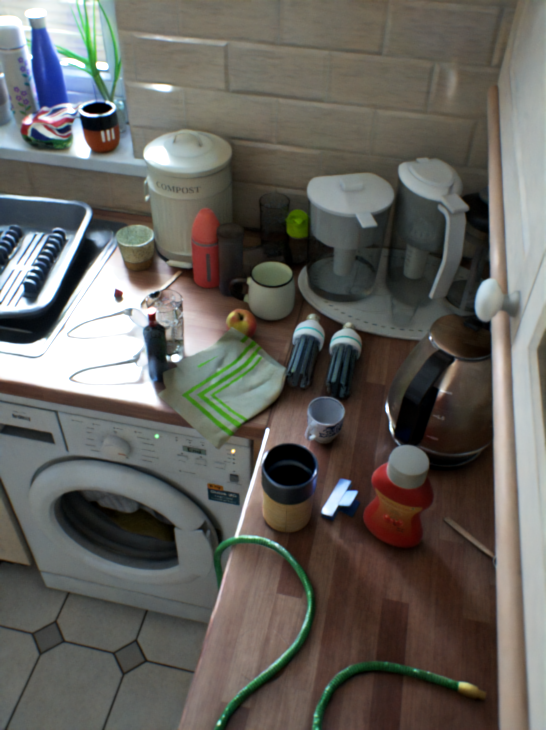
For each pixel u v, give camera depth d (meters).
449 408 1.021
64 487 1.436
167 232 1.463
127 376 1.269
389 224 1.536
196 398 1.226
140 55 1.396
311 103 1.388
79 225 1.590
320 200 1.288
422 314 1.404
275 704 0.859
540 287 0.544
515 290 0.644
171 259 1.508
